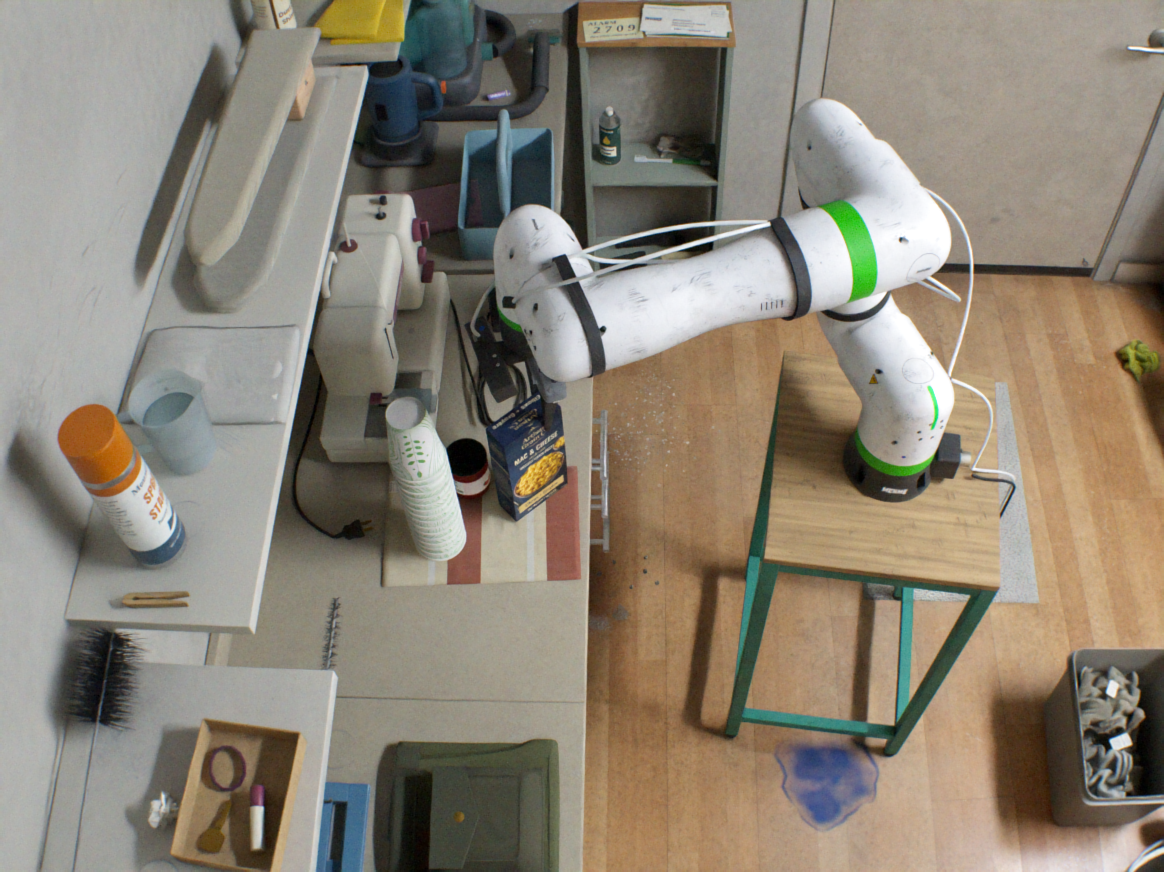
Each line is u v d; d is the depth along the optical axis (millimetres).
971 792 2403
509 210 2070
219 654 1618
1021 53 2579
